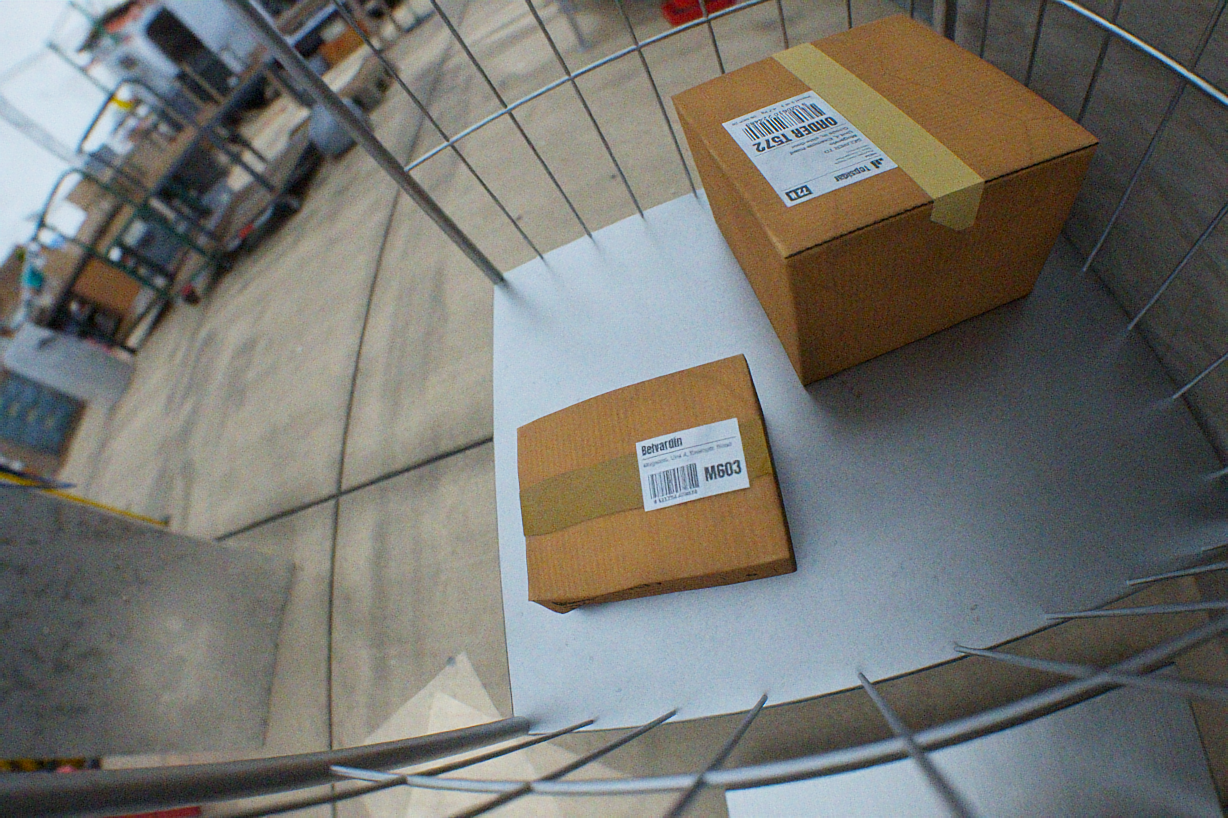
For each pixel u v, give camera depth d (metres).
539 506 0.452
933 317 0.431
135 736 0.545
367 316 1.246
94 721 0.490
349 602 0.832
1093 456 0.348
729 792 0.425
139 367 2.537
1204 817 0.227
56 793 0.107
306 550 0.944
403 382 1.030
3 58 3.793
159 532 0.669
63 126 4.995
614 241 0.703
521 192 1.177
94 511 0.562
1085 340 0.388
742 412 0.383
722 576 0.390
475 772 0.605
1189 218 0.273
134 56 4.555
